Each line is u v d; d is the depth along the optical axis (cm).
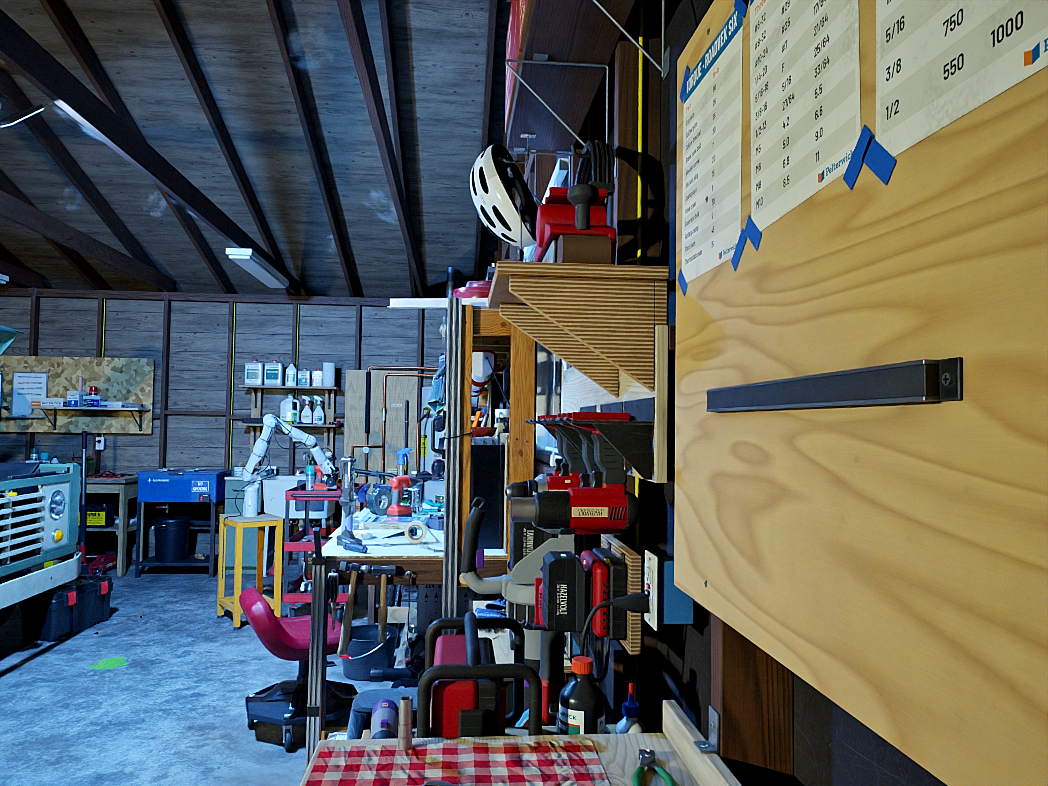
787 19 71.3
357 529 339.8
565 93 178.4
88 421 721.4
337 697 343.1
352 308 757.3
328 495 510.1
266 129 536.3
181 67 478.9
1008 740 41.5
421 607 342.4
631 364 114.0
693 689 127.4
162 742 324.6
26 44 271.4
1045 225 39.6
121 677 405.8
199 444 739.4
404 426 746.8
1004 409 42.3
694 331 97.8
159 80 489.5
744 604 79.5
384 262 720.7
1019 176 41.4
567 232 120.2
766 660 89.9
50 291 723.9
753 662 89.7
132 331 737.8
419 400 750.9
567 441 164.2
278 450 745.8
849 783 77.2
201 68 479.9
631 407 127.9
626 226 152.9
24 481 415.4
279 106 514.0
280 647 318.9
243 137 544.3
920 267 50.2
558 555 134.2
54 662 429.2
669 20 149.4
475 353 298.0
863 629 56.4
